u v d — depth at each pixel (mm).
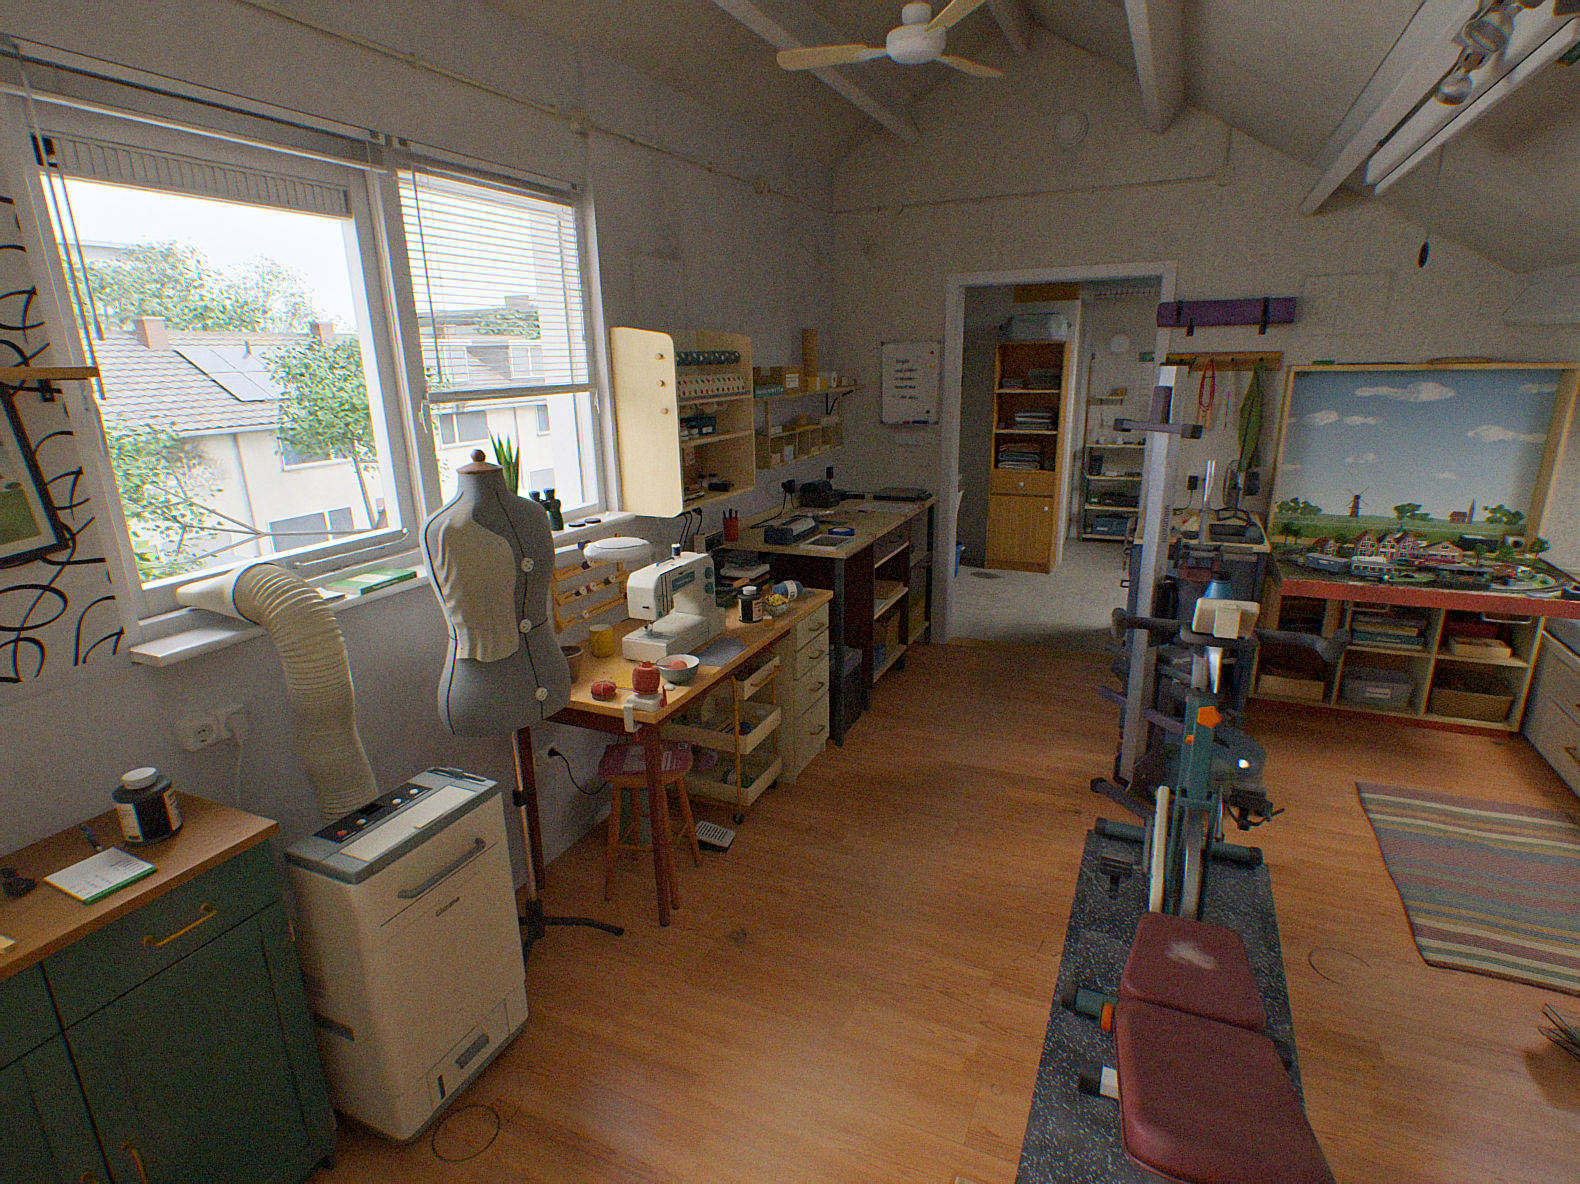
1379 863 2856
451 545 1959
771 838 3080
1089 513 7775
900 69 3925
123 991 1404
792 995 2324
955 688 4409
